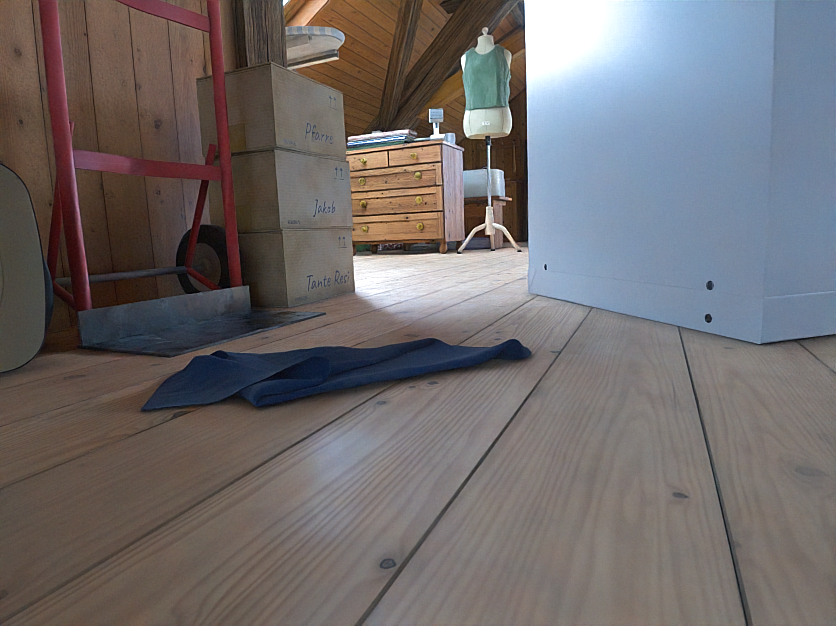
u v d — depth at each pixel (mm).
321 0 3326
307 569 240
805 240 629
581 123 972
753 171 620
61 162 750
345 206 1365
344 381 509
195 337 819
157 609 214
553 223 1108
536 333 769
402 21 3537
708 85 673
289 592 224
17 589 226
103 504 304
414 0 3365
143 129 1160
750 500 281
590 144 950
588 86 939
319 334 828
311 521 281
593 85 924
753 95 608
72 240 770
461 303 1122
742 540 245
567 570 231
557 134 1060
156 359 693
